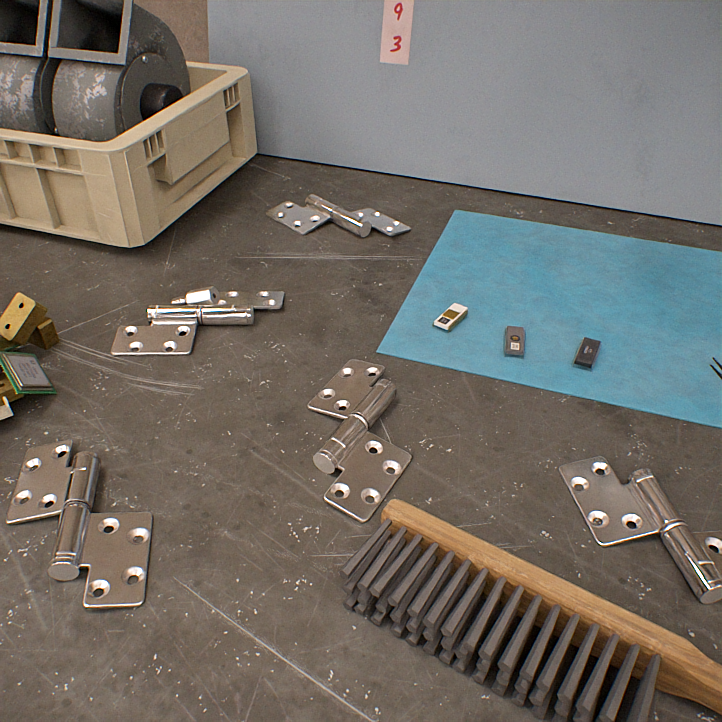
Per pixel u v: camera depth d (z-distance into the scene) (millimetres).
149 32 739
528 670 333
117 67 713
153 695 358
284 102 870
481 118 794
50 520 447
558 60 740
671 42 696
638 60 714
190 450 496
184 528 442
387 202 806
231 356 581
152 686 362
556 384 548
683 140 731
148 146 680
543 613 376
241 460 488
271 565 420
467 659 366
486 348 585
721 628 386
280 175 866
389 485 465
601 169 772
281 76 857
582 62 733
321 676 366
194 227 760
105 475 477
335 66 828
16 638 383
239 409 529
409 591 383
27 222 737
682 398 534
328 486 469
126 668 369
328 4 800
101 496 463
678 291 653
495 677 365
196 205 802
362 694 358
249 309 604
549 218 774
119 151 643
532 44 743
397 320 617
